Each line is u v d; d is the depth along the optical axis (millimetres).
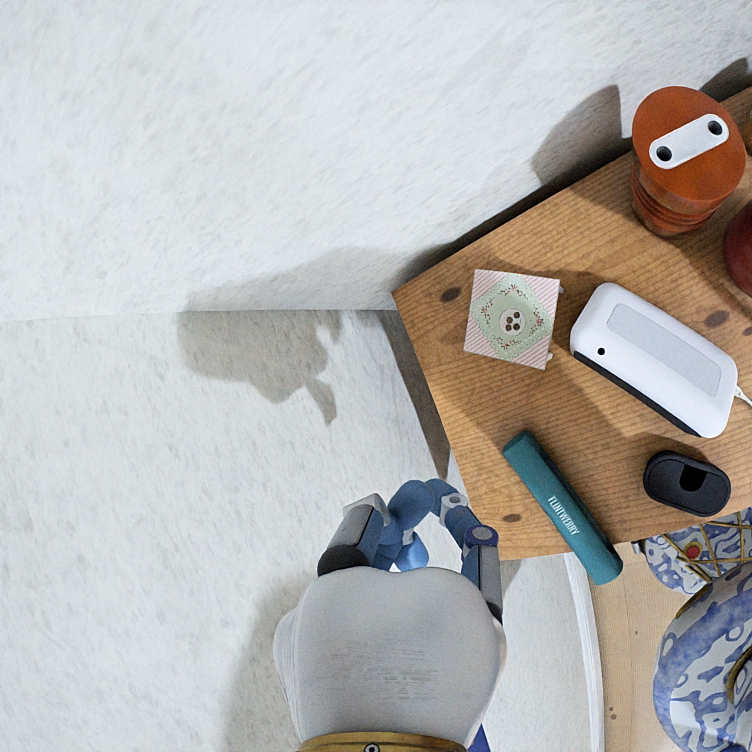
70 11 73
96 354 274
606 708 786
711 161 123
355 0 107
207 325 358
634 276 260
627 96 188
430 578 108
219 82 131
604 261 277
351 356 493
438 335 407
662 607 715
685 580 521
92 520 229
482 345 311
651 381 210
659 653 274
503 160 257
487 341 307
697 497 214
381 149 211
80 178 150
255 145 177
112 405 270
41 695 151
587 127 227
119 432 266
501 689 462
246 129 164
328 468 397
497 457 373
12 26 66
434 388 419
